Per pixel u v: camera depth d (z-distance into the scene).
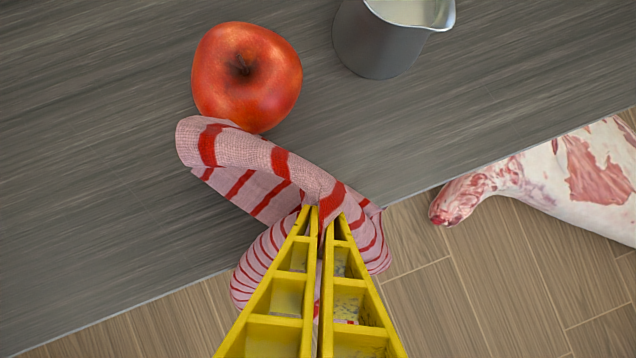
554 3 0.358
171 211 0.328
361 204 0.331
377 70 0.325
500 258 1.107
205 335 1.049
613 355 1.108
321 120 0.340
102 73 0.331
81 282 0.320
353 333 0.089
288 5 0.344
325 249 0.109
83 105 0.329
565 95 0.354
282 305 0.105
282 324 0.088
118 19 0.335
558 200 0.992
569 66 0.356
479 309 1.095
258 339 0.091
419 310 1.085
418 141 0.343
